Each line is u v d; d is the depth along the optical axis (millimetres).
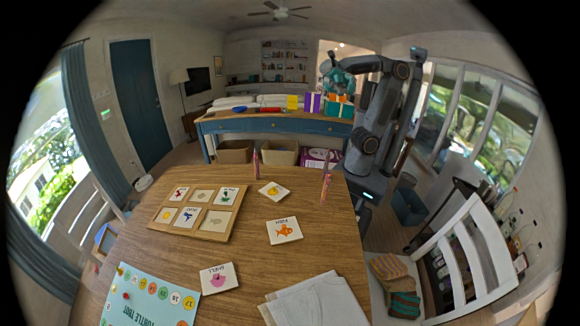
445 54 787
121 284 285
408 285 531
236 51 3149
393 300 525
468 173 808
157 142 2152
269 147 1868
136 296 277
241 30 2684
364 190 710
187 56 1930
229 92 4412
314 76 4004
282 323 284
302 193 559
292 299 316
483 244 972
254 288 341
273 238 426
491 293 167
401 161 1825
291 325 277
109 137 1104
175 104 2289
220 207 492
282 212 498
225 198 519
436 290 712
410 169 2285
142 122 1648
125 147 1459
